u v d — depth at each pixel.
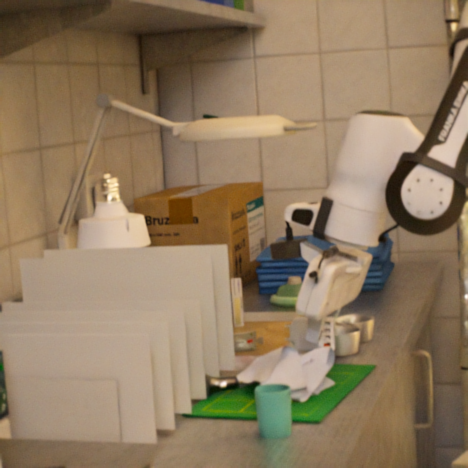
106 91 2.277
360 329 1.701
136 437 1.247
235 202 2.240
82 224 1.737
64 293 1.536
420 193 1.344
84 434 1.257
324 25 2.471
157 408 1.307
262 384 1.416
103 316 1.381
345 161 1.453
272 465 1.169
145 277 1.501
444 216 1.349
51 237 1.997
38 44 1.964
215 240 2.203
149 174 2.518
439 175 1.343
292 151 2.530
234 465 1.178
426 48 2.418
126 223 1.722
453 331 2.486
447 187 1.343
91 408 1.250
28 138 1.915
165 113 2.597
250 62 2.528
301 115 2.513
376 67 2.453
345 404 1.381
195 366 1.429
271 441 1.253
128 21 2.050
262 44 2.514
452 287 2.474
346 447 1.211
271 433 1.261
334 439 1.243
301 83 2.503
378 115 1.436
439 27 2.404
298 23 2.486
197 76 2.565
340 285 1.486
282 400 1.257
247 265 2.315
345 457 1.177
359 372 1.523
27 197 1.905
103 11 1.631
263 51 2.516
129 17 1.957
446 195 1.343
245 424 1.326
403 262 2.470
